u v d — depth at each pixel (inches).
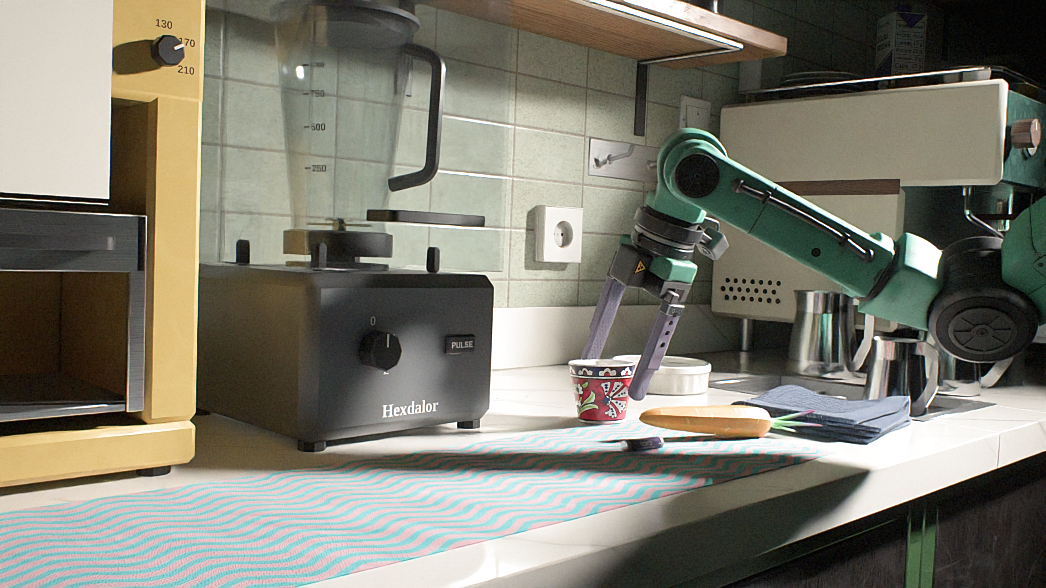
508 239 54.06
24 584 18.29
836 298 55.26
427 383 33.83
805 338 55.89
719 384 51.50
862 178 58.09
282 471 28.11
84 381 29.36
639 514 25.17
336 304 30.82
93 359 29.32
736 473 30.19
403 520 23.64
